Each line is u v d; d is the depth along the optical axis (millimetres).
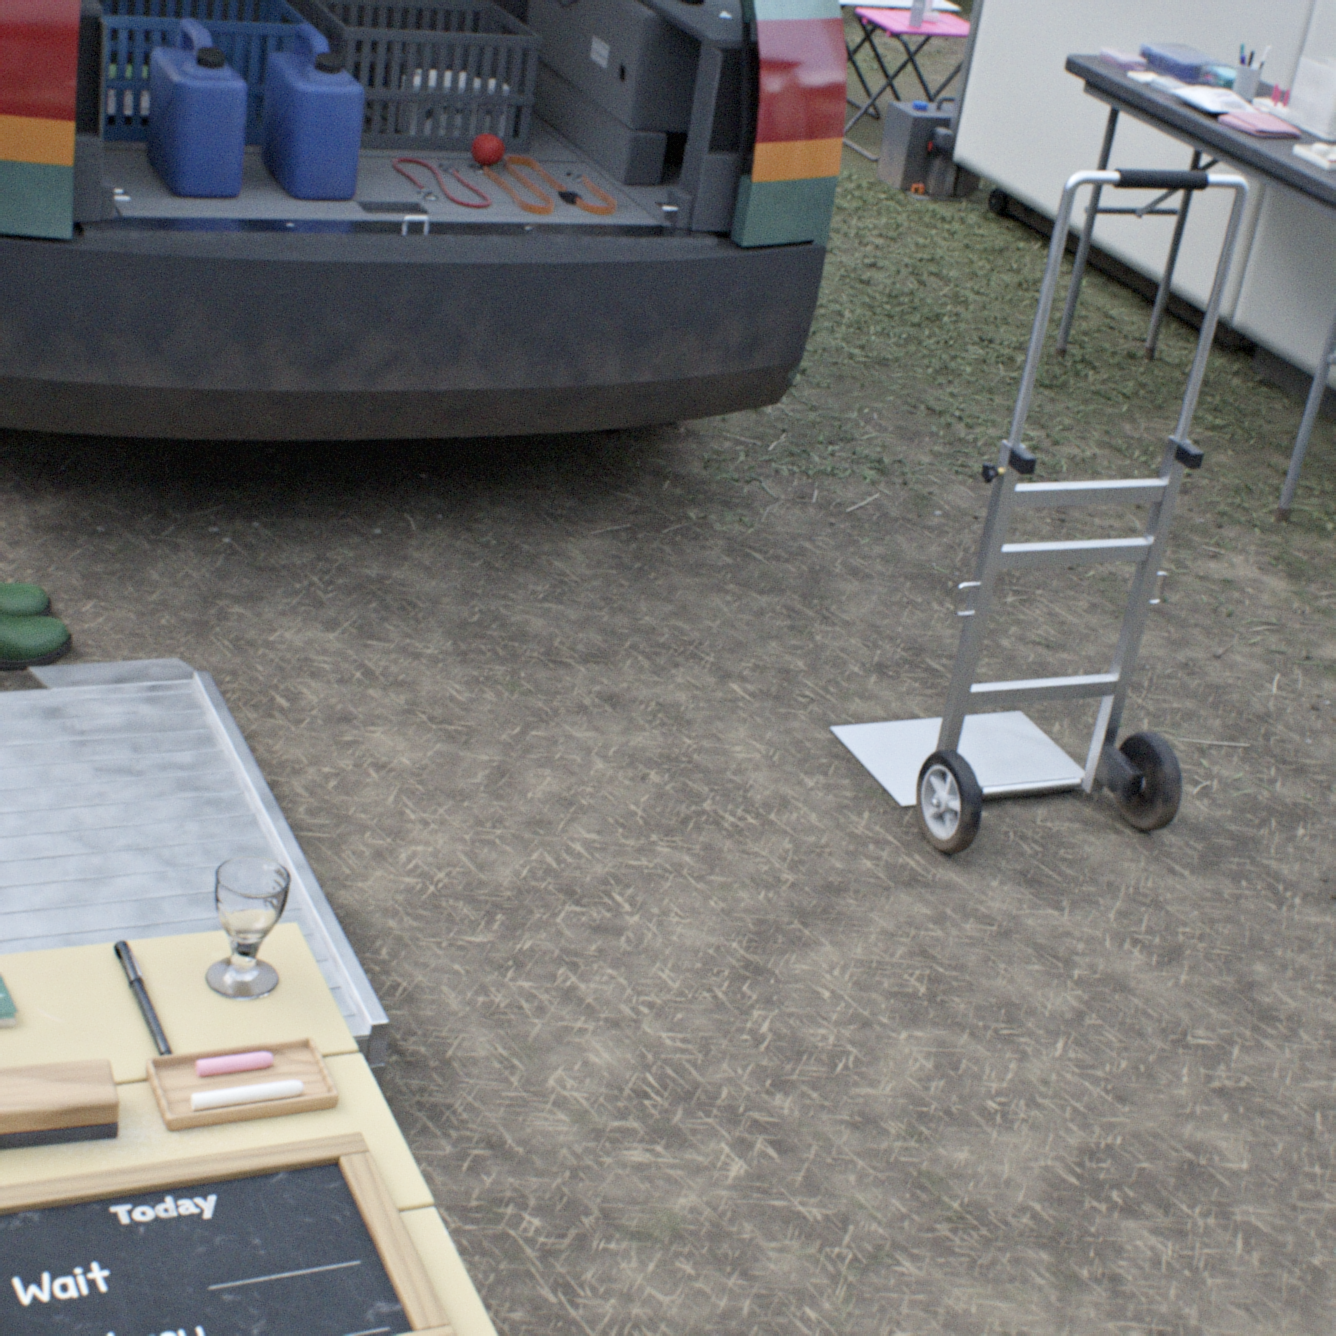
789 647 4270
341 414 4133
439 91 4594
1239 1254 2916
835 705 4090
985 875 3647
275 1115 1627
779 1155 2961
